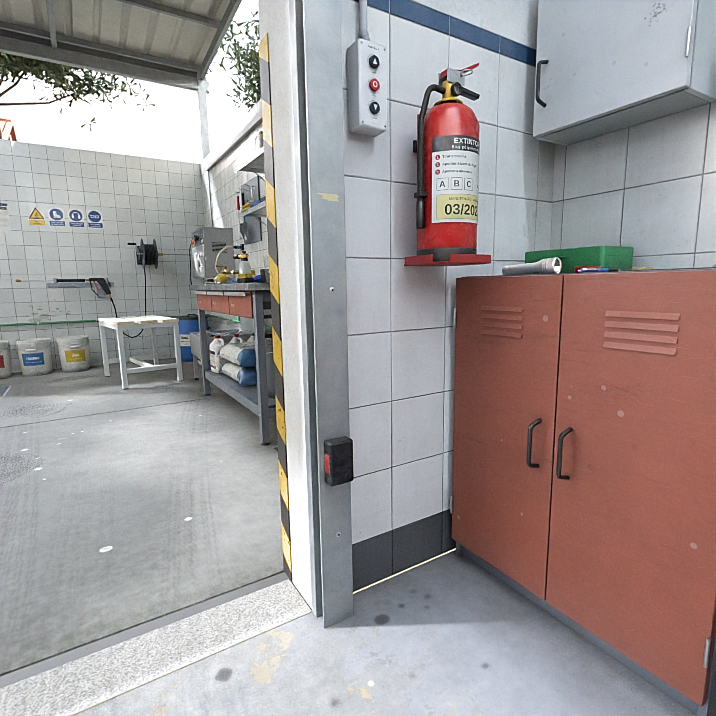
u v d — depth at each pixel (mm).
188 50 5138
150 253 5076
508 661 1050
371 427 1251
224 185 4764
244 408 3265
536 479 1140
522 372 1144
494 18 1294
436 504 1425
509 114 1374
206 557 1473
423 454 1368
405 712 929
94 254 5080
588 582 1043
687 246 1205
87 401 3543
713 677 869
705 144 1151
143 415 3128
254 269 4204
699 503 832
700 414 817
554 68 1296
